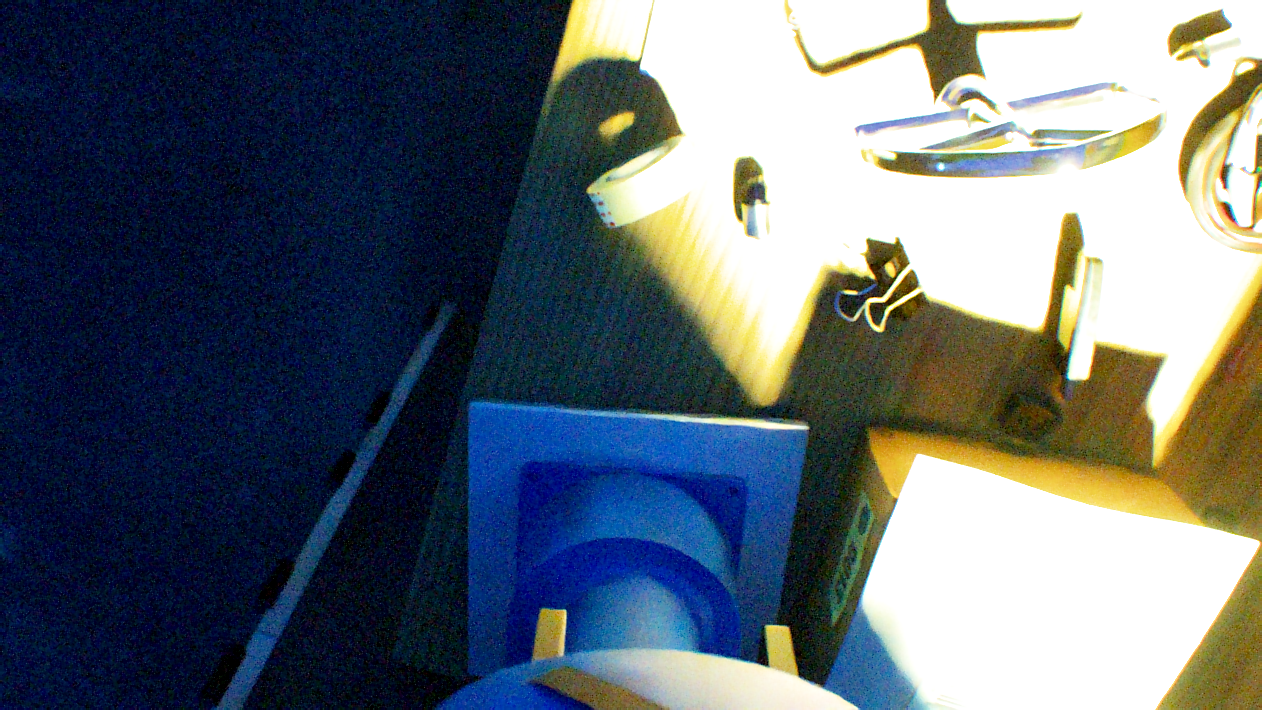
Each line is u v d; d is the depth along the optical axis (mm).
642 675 127
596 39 506
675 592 528
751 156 524
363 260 1507
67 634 1837
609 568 529
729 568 561
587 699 120
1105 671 512
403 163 1444
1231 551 492
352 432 1623
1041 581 494
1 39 1412
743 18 495
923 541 498
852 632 527
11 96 1445
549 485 593
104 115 1447
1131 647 505
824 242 539
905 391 569
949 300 546
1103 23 484
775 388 574
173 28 1390
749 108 514
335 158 1449
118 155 1469
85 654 1853
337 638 723
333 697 671
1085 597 496
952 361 560
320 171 1458
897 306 533
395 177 1453
